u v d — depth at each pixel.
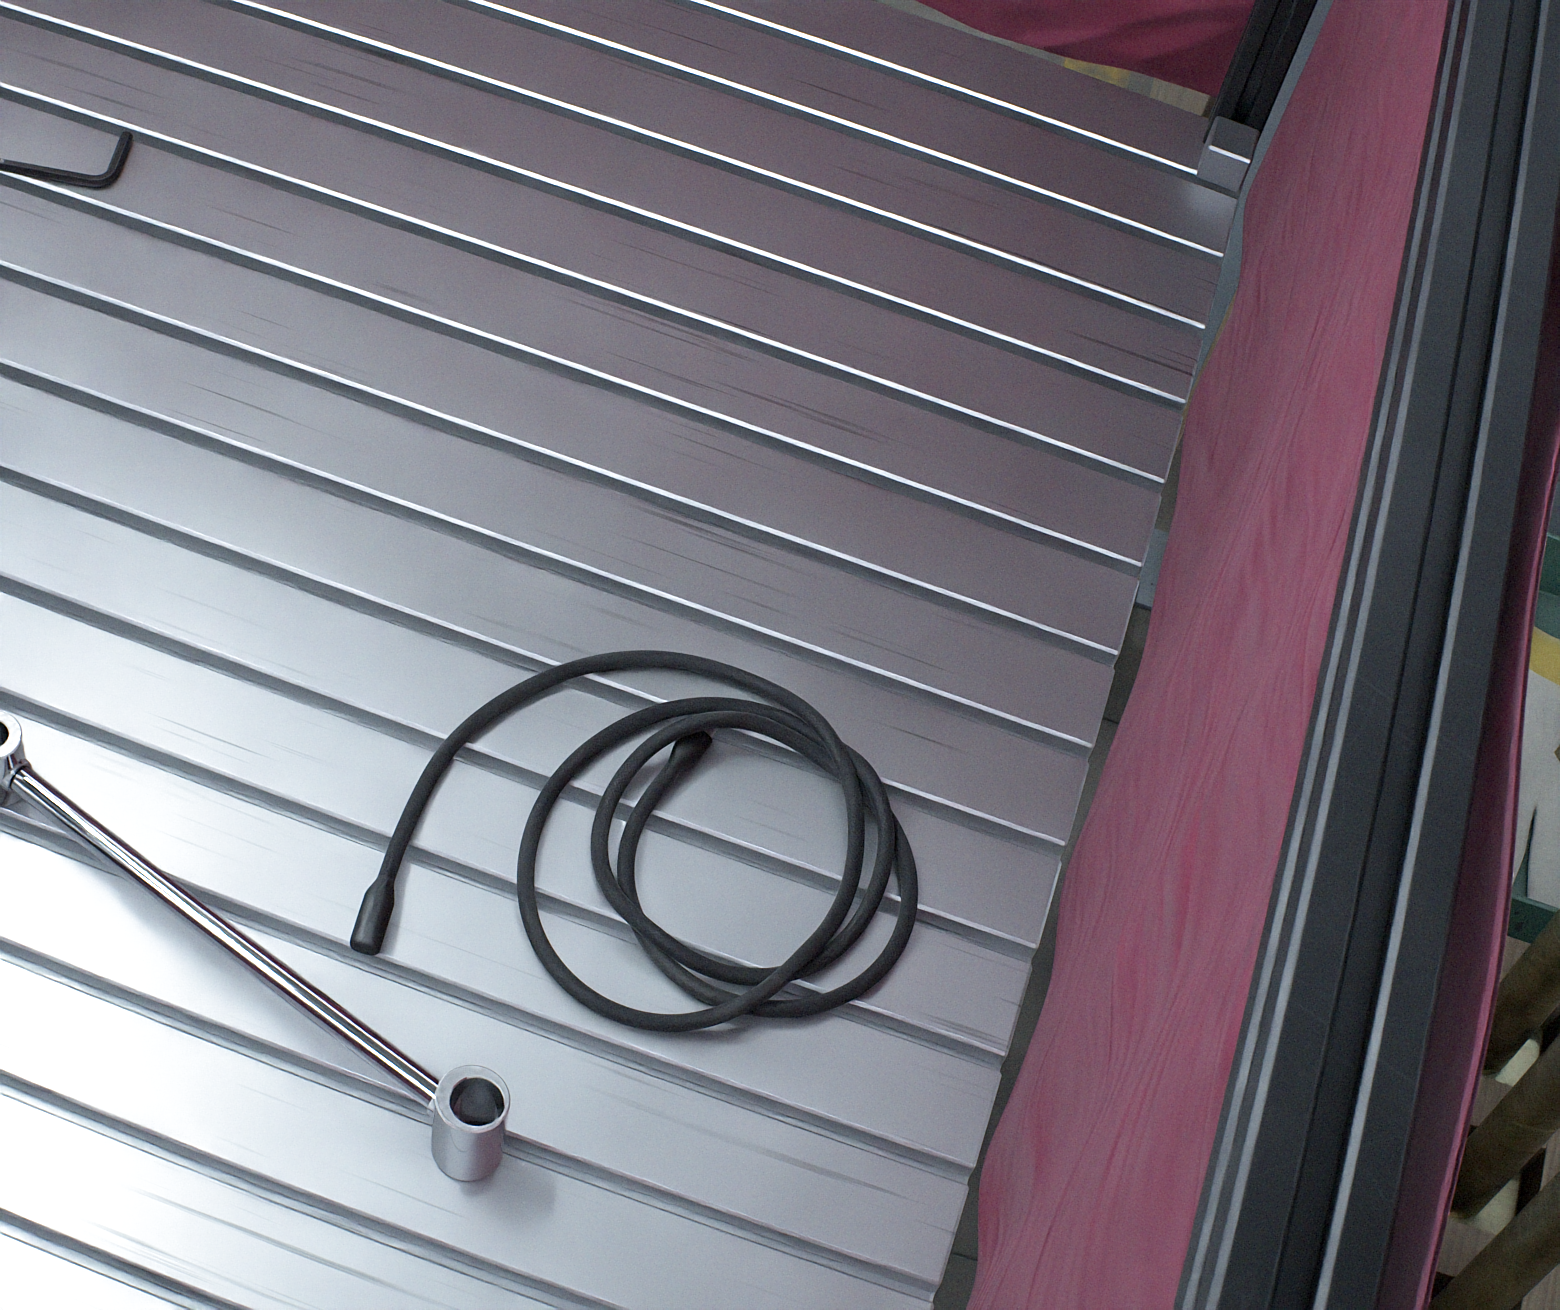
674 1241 1.143
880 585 1.360
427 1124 1.153
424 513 1.337
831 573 1.358
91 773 1.218
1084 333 1.481
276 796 1.232
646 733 1.285
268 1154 1.131
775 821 1.271
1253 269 1.373
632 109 1.517
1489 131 0.636
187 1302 1.098
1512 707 0.543
